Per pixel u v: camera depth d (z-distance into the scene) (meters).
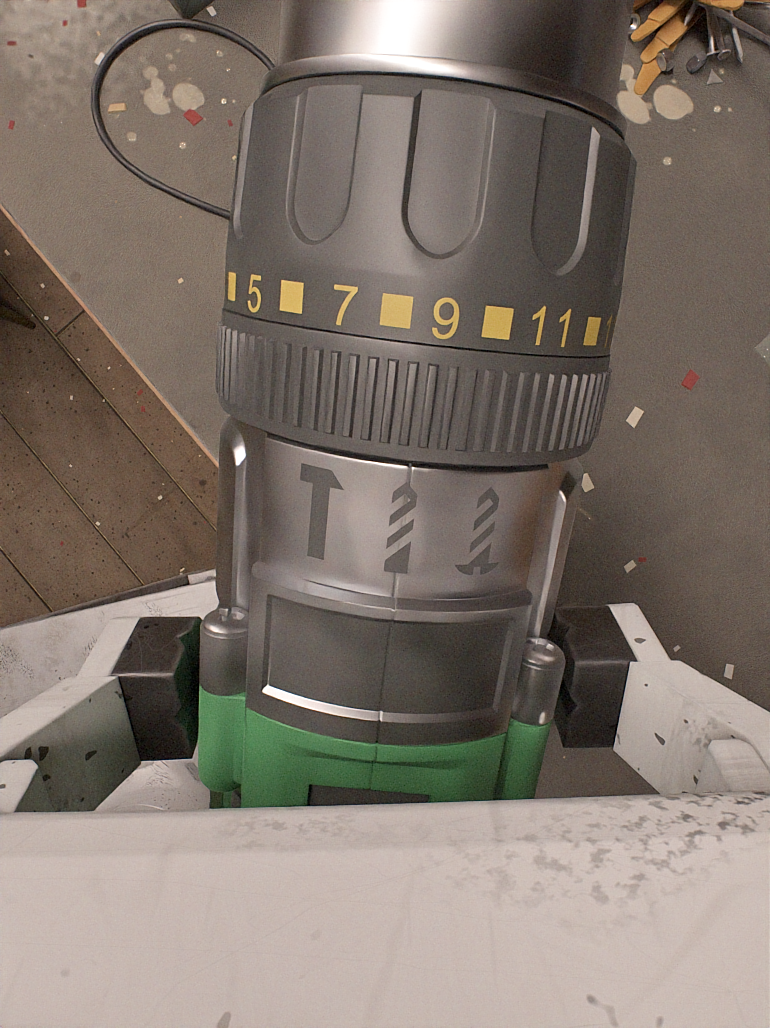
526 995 0.051
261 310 0.080
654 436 0.482
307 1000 0.051
